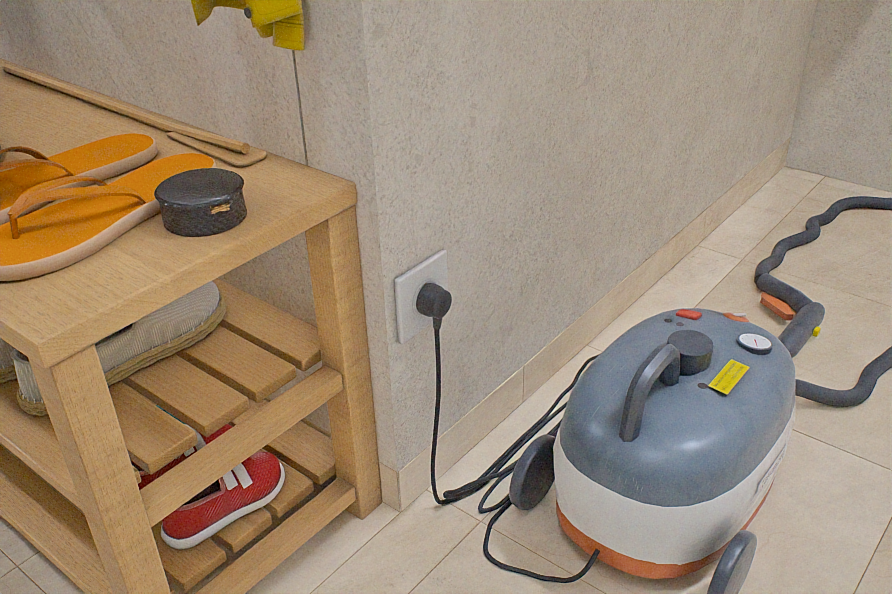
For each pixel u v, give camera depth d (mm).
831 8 1724
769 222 1716
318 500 1047
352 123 837
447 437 1135
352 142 850
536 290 1197
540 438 1069
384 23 791
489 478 1127
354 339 957
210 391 923
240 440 881
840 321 1428
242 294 1081
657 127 1332
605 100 1172
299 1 756
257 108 922
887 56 1697
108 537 774
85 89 1122
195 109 997
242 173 892
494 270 1091
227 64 922
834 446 1184
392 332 962
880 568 1011
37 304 694
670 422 923
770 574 1009
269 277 1057
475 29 898
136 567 811
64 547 975
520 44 971
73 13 1074
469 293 1062
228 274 1116
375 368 999
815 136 1857
